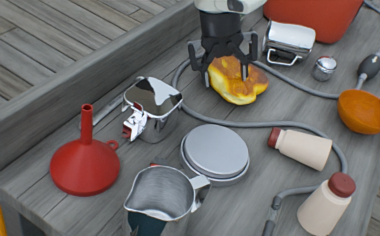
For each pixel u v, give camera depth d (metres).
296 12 1.059
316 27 1.057
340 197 0.577
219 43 0.751
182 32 0.952
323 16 1.031
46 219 0.563
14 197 0.580
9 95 1.820
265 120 0.813
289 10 1.065
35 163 0.627
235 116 0.803
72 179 0.590
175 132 0.737
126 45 0.749
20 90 1.857
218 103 0.823
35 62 2.024
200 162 0.655
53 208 0.577
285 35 0.940
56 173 0.599
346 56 1.072
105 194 0.611
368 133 0.801
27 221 0.687
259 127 0.790
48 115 0.643
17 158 0.627
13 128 0.583
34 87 0.608
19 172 0.609
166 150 0.701
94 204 0.595
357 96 0.873
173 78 0.840
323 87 0.942
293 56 0.964
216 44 0.744
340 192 0.572
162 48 0.898
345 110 0.801
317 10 1.029
